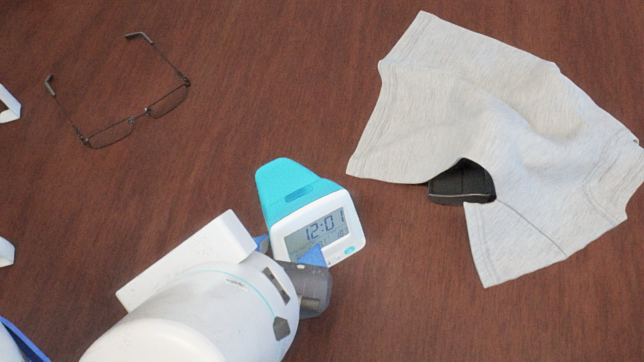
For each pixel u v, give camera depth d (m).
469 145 0.937
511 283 0.926
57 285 0.923
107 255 0.946
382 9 1.195
